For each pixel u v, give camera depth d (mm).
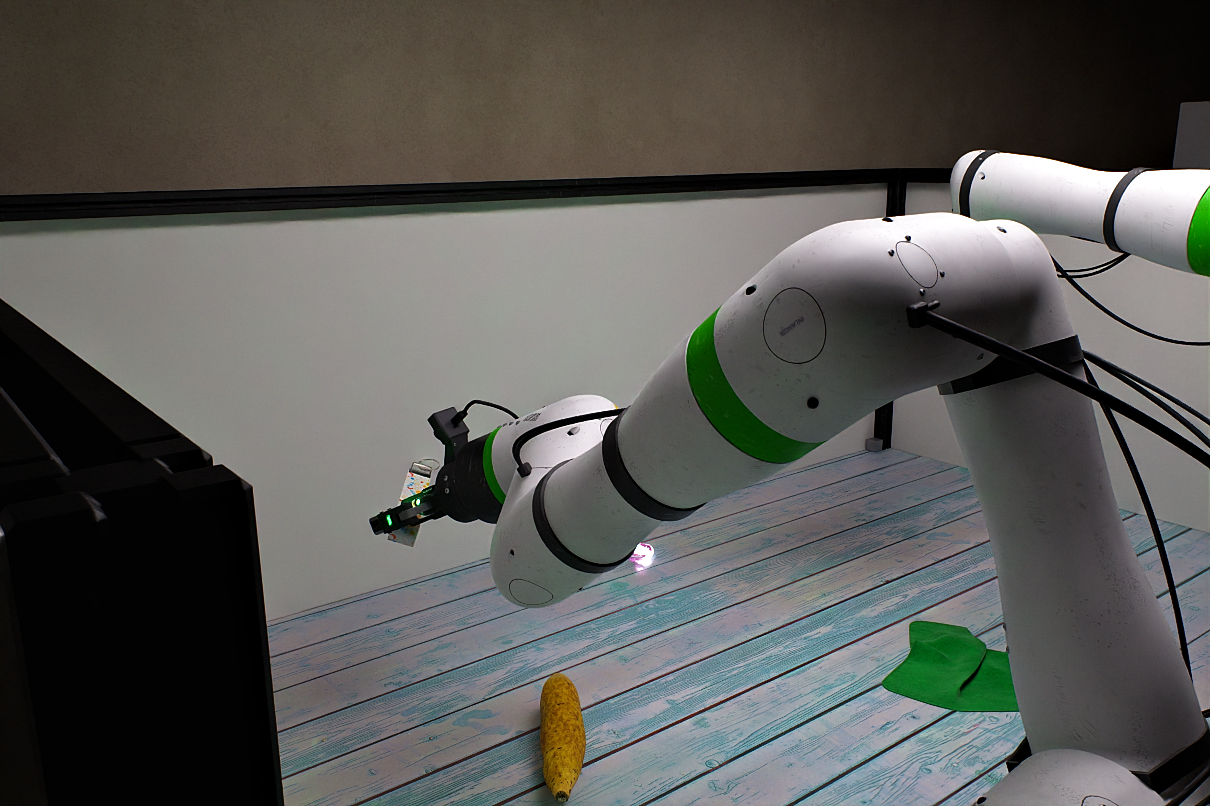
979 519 1912
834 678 1345
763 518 1931
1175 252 1203
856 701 1289
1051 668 741
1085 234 1322
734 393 677
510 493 984
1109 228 1269
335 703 1300
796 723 1241
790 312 630
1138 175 1258
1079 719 729
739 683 1335
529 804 1094
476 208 1617
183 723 146
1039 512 741
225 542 138
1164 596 1579
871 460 2282
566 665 1387
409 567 1665
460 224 1604
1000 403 743
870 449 2347
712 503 2016
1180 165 2509
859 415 669
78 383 199
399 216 1538
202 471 142
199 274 1376
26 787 129
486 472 1072
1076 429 738
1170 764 703
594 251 1775
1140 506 1925
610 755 1180
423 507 1149
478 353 1669
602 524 844
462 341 1646
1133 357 1891
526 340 1723
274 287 1442
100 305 1309
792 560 1732
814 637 1458
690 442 720
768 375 653
